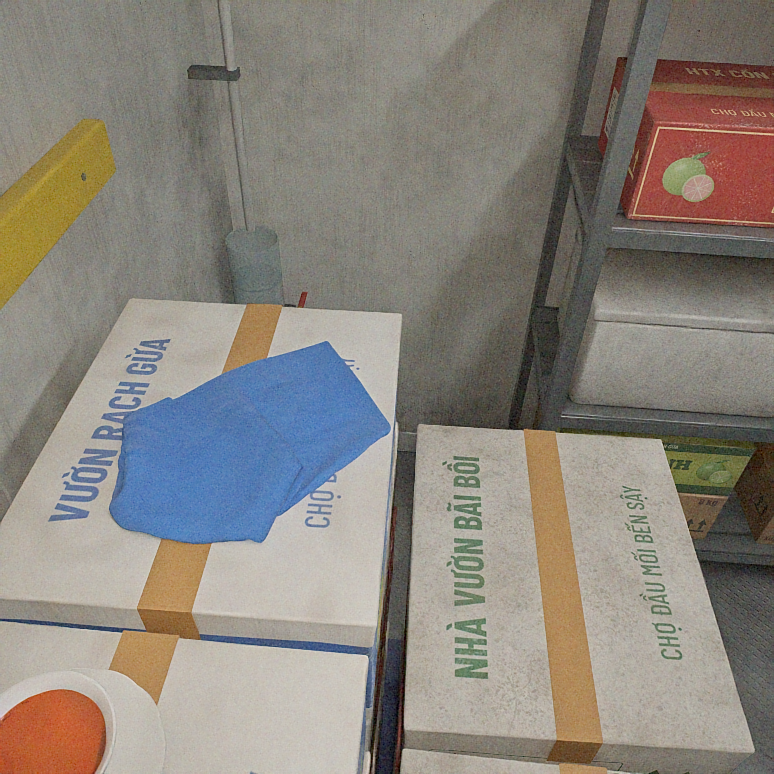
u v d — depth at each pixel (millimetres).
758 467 1841
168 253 1328
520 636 799
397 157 1588
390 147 1573
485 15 1372
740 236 1202
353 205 1679
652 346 1419
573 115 1480
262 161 1620
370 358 848
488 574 858
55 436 739
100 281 1057
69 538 645
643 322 1380
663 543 899
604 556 882
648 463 1001
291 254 1788
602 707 740
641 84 1033
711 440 1612
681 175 1168
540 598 836
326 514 674
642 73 1022
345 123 1544
